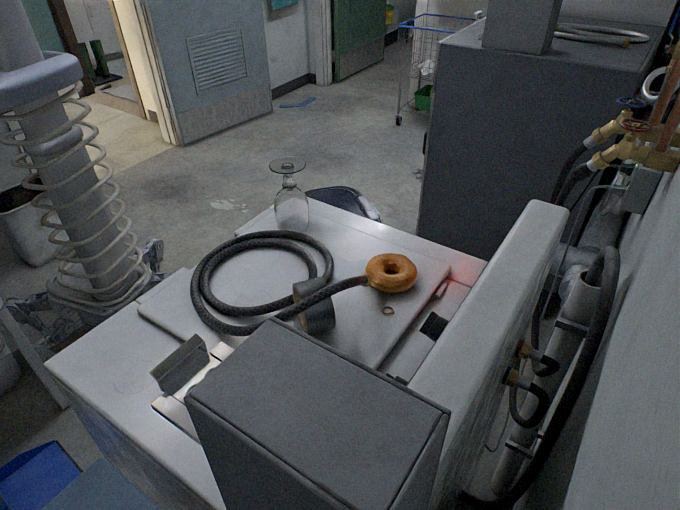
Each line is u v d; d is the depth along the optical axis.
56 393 1.700
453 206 2.044
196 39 3.220
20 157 1.462
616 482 0.359
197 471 0.636
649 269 0.647
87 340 0.825
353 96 4.323
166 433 0.681
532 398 1.169
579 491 0.487
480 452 1.207
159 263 2.226
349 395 0.416
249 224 1.102
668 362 0.354
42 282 2.325
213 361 0.574
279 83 4.276
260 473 0.403
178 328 0.819
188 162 3.324
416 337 0.819
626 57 1.521
